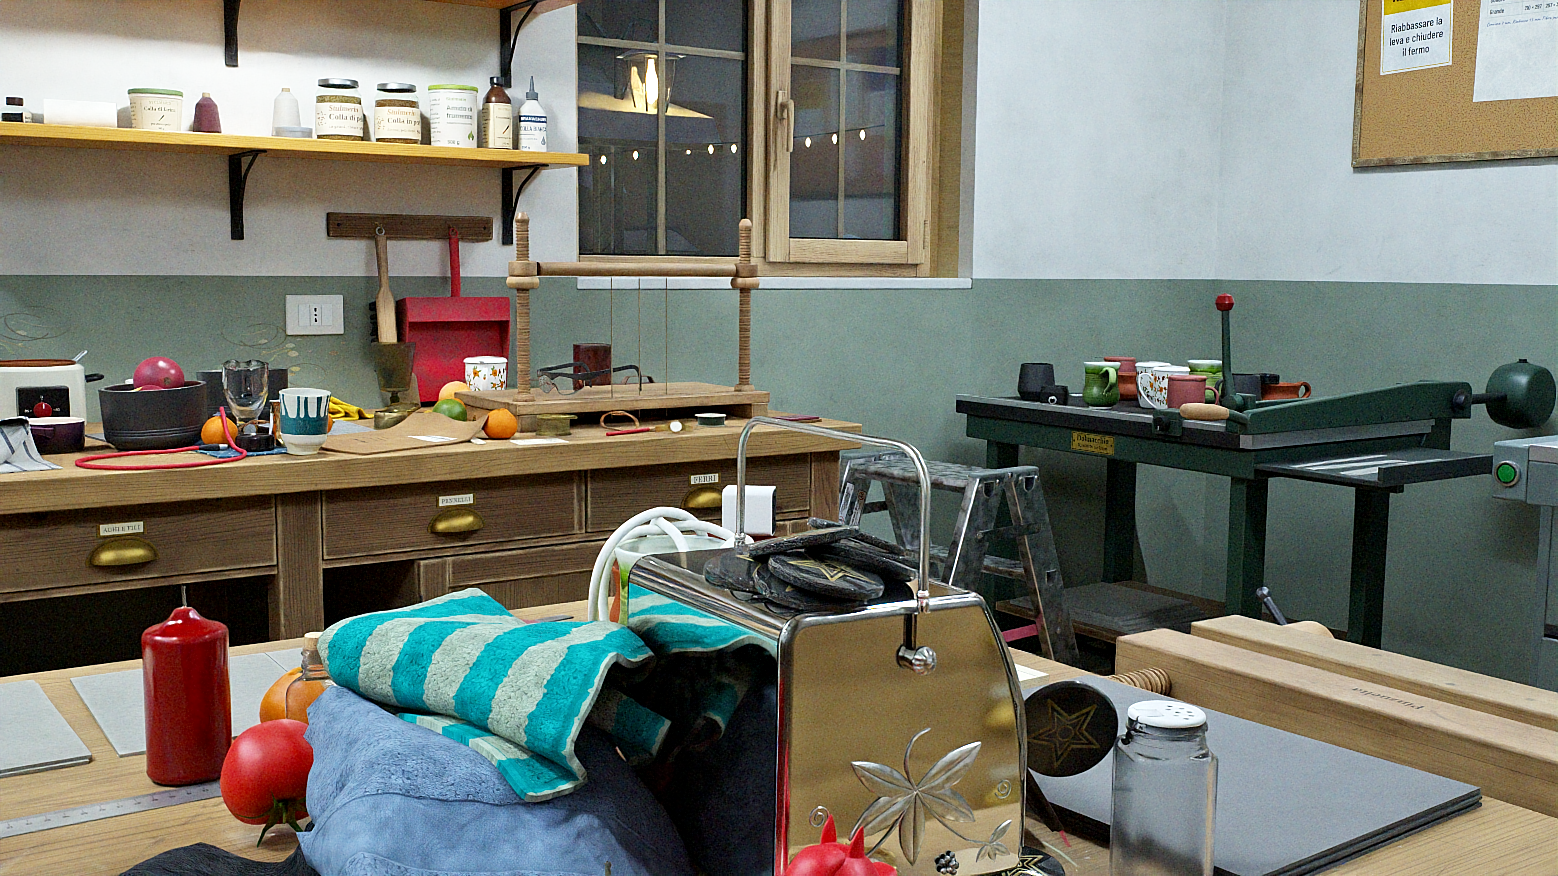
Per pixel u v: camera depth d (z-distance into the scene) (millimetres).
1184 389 3431
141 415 2386
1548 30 3720
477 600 887
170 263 2902
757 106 3796
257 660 1231
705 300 3598
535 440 2618
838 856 620
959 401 3949
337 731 745
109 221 2833
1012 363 4187
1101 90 4276
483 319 3206
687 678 756
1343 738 1489
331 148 2834
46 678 1182
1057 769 787
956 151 4096
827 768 695
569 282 3389
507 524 2587
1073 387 4333
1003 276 4135
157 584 2276
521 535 2604
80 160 2794
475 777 698
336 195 3071
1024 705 773
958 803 737
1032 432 3756
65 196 2786
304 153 2869
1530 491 2722
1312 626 1816
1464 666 4018
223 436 2425
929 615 710
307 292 3057
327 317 3077
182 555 2285
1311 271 4343
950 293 4033
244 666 1213
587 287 3416
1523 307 3827
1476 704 1509
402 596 2578
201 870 735
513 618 885
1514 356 3854
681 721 764
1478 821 904
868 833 709
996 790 752
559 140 3340
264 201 2991
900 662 711
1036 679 1170
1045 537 3340
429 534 2508
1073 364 4324
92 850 840
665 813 757
